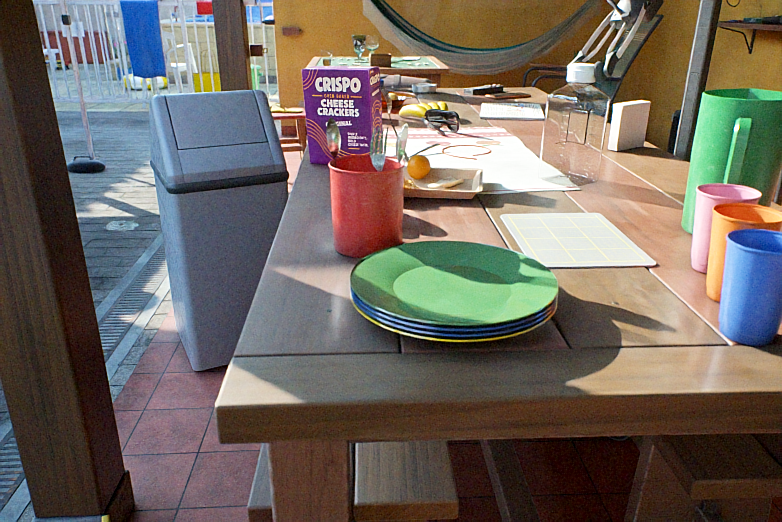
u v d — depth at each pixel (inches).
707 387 24.64
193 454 66.65
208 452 66.93
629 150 63.15
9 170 42.60
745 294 26.77
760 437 41.30
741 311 27.13
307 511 29.48
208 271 76.42
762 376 25.38
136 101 268.70
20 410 49.43
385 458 39.20
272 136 76.89
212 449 67.37
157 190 82.49
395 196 36.11
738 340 27.72
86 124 176.17
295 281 33.83
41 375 48.40
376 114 55.33
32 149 43.00
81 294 49.86
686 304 31.53
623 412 24.43
